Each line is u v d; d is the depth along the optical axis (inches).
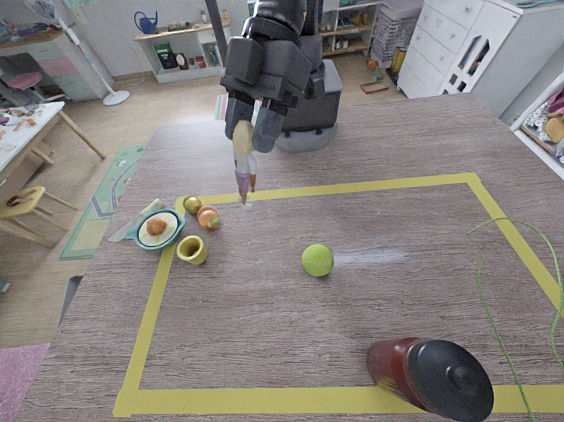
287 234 20.44
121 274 19.91
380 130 27.48
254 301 17.33
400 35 97.24
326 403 13.43
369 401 13.28
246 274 18.66
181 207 23.71
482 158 23.15
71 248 65.37
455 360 8.00
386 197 21.62
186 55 123.13
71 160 91.35
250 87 9.35
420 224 19.58
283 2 8.18
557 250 17.08
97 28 112.55
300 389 13.94
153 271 19.75
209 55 123.11
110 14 108.24
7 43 98.84
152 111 107.63
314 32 19.62
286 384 14.17
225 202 23.46
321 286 17.43
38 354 49.53
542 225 18.34
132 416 14.07
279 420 13.23
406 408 12.93
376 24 113.45
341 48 115.90
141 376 15.27
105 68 126.79
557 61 51.55
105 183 80.51
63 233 69.24
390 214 20.49
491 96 59.70
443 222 19.46
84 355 16.41
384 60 104.28
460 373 7.32
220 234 21.23
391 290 16.71
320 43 19.94
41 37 98.67
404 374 8.96
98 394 14.94
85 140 81.87
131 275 19.75
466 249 17.88
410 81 83.17
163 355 15.86
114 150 92.16
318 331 15.68
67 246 65.95
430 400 7.71
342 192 22.55
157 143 31.02
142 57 124.38
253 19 8.39
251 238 20.61
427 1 70.43
